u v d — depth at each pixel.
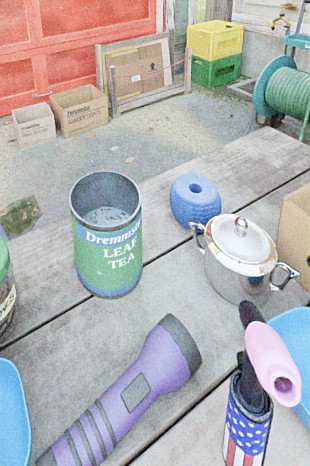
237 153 0.699
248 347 0.217
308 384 0.327
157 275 0.452
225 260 0.391
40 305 0.425
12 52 2.405
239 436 0.256
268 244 0.399
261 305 0.405
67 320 0.405
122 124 2.273
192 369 0.326
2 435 0.308
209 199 0.496
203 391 0.333
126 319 0.401
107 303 0.421
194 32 2.756
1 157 2.002
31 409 0.328
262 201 0.565
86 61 2.737
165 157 1.881
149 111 2.425
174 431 0.306
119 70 2.489
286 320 0.359
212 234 0.418
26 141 2.057
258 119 2.204
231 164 0.665
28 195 1.665
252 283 0.379
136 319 0.400
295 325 0.364
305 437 0.296
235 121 2.201
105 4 2.680
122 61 2.491
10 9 2.328
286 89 1.659
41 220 1.501
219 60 2.682
